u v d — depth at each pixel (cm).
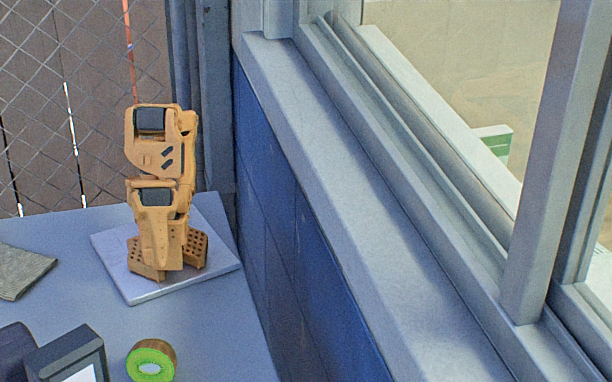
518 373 59.4
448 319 65.0
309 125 92.6
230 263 102.1
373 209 78.2
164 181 83.3
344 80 95.5
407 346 62.5
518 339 58.7
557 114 50.4
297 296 116.0
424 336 63.3
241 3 129.3
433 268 70.6
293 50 110.9
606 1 45.6
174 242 93.5
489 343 62.7
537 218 54.5
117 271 100.3
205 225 109.0
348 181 82.5
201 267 101.3
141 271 99.3
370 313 70.9
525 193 55.7
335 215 78.2
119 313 95.4
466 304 66.8
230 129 152.4
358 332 86.5
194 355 89.8
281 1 111.5
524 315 59.1
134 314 95.3
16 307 96.0
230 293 98.9
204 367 88.3
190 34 152.6
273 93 99.8
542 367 56.2
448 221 71.1
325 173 83.7
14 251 103.8
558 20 48.9
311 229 101.9
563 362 56.7
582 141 51.1
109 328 93.2
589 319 55.8
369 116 87.8
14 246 106.1
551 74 50.5
